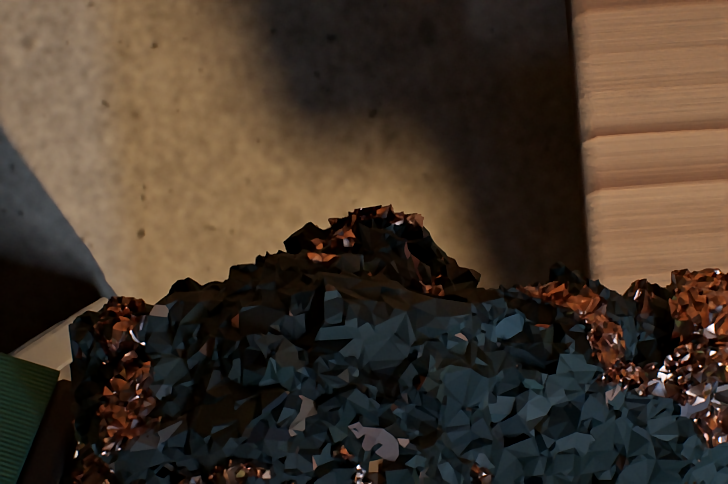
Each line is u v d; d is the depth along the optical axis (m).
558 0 0.839
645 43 0.272
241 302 0.089
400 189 0.859
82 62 0.867
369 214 0.101
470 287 0.100
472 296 0.093
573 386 0.093
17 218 0.881
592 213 0.278
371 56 0.852
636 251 0.277
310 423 0.086
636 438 0.095
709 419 0.096
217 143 0.866
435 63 0.849
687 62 0.272
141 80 0.866
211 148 0.866
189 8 0.858
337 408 0.087
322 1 0.851
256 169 0.865
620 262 0.277
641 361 0.095
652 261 0.277
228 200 0.869
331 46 0.853
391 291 0.091
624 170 0.275
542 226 0.854
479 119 0.851
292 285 0.091
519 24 0.843
